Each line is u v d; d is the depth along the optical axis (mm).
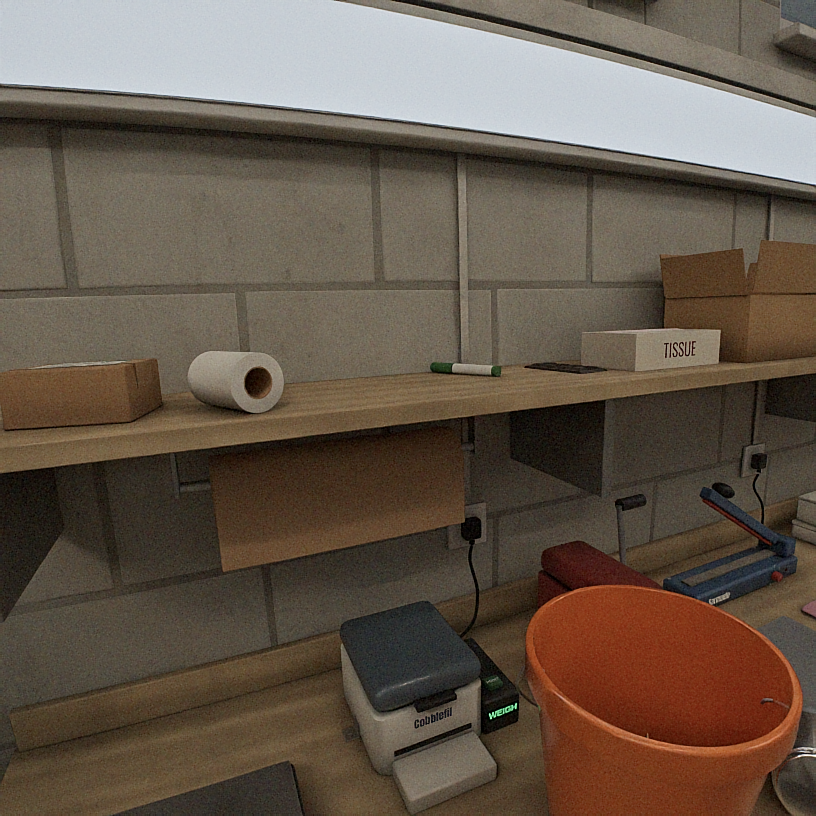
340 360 818
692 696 579
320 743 719
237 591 810
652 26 958
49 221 633
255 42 646
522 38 799
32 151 613
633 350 784
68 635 719
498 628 981
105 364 515
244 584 813
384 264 822
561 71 832
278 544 690
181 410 572
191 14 612
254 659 817
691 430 1179
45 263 639
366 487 730
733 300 860
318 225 771
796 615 961
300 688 834
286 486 684
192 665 799
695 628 577
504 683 750
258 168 725
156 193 678
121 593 741
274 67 660
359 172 783
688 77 950
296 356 789
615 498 1113
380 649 720
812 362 866
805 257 860
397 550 915
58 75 568
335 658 875
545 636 578
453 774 630
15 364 643
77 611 719
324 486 705
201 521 771
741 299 846
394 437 774
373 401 587
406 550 922
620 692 626
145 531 741
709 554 1233
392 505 750
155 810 563
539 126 832
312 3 665
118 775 663
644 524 1165
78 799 623
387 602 923
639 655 617
